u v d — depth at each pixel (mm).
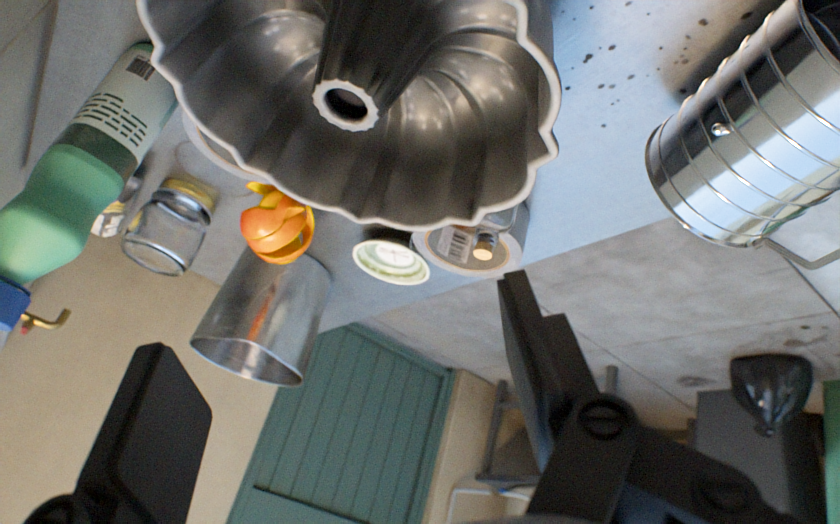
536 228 567
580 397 111
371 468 3000
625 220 521
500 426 3535
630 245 1969
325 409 2924
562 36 373
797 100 267
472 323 2865
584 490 90
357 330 3138
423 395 3336
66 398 2144
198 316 2544
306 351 714
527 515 86
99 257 2347
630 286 2196
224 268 859
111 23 466
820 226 1652
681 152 337
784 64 269
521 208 529
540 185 509
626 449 95
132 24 461
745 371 2379
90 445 2154
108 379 2251
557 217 543
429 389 3383
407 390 3274
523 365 113
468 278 692
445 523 3087
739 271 1938
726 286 2034
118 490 111
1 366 2043
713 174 321
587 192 501
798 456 2529
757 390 2316
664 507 93
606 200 503
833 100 256
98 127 424
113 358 2282
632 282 2168
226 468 2447
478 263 580
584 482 91
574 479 92
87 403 2184
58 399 2127
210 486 2387
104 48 495
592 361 2900
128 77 450
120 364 2293
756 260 1864
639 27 353
